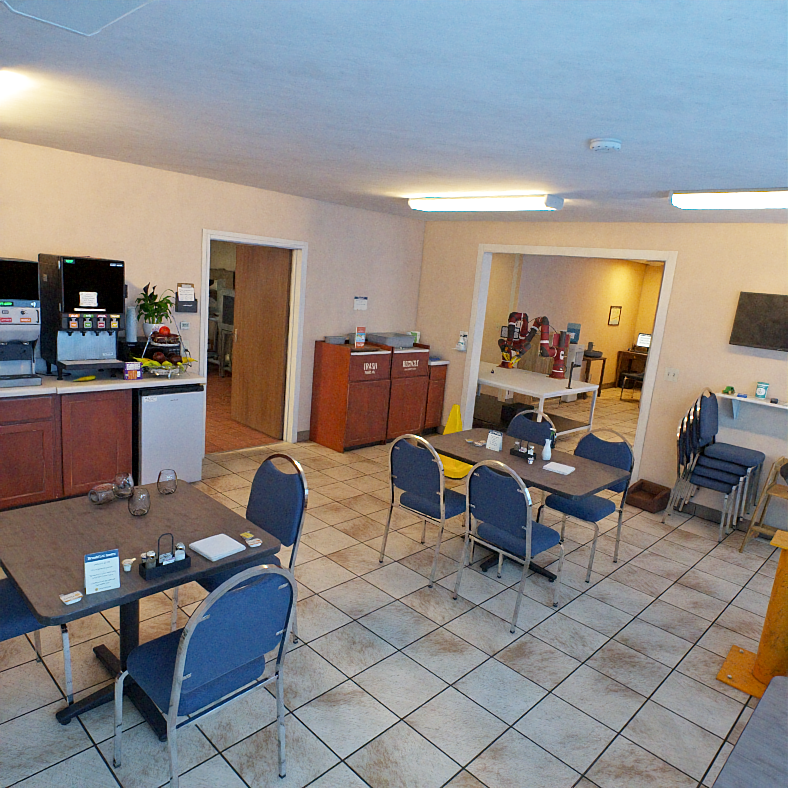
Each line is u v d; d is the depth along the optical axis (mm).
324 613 3248
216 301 10584
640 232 5365
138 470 4569
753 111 2029
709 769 2410
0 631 2164
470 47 1698
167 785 2111
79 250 4453
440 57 1796
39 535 2277
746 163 2777
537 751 2419
